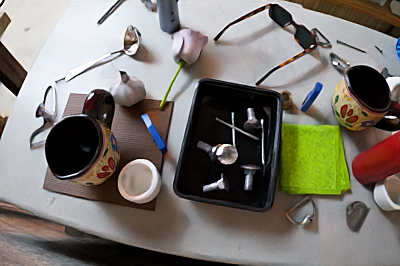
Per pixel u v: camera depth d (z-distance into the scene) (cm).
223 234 35.4
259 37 48.2
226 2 51.7
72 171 34.2
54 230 71.7
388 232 35.4
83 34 47.9
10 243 34.7
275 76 45.0
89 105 30.8
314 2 60.7
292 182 37.1
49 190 36.5
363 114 33.6
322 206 37.1
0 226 43.2
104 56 44.7
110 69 44.7
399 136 27.3
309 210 36.8
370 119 33.9
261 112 42.3
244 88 39.0
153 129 37.6
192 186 37.7
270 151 37.7
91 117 30.7
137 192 36.0
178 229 35.5
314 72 45.7
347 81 33.9
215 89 40.4
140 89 39.0
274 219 36.3
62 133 32.4
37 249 39.0
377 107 38.1
